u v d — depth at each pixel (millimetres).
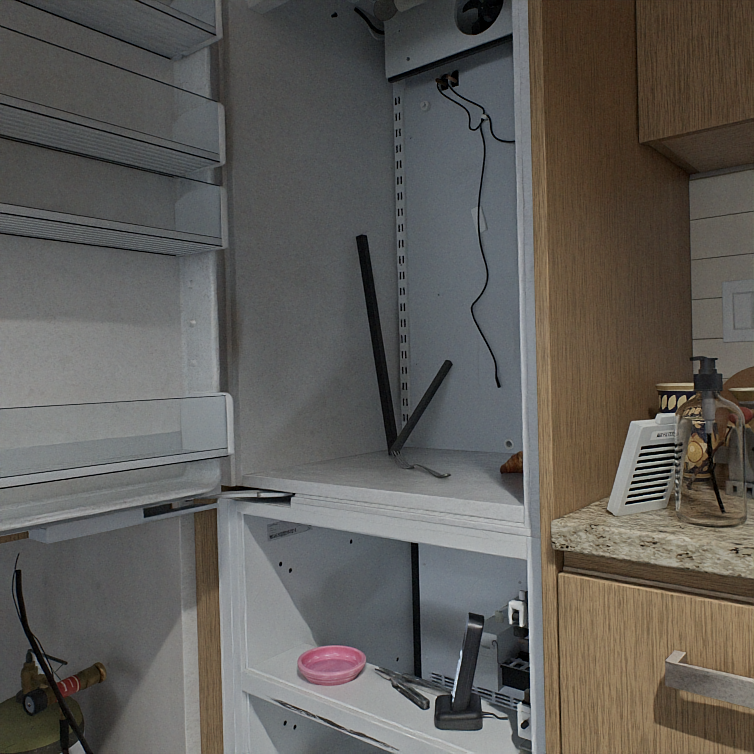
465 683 1068
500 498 998
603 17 1005
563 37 895
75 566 1538
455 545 992
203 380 1099
